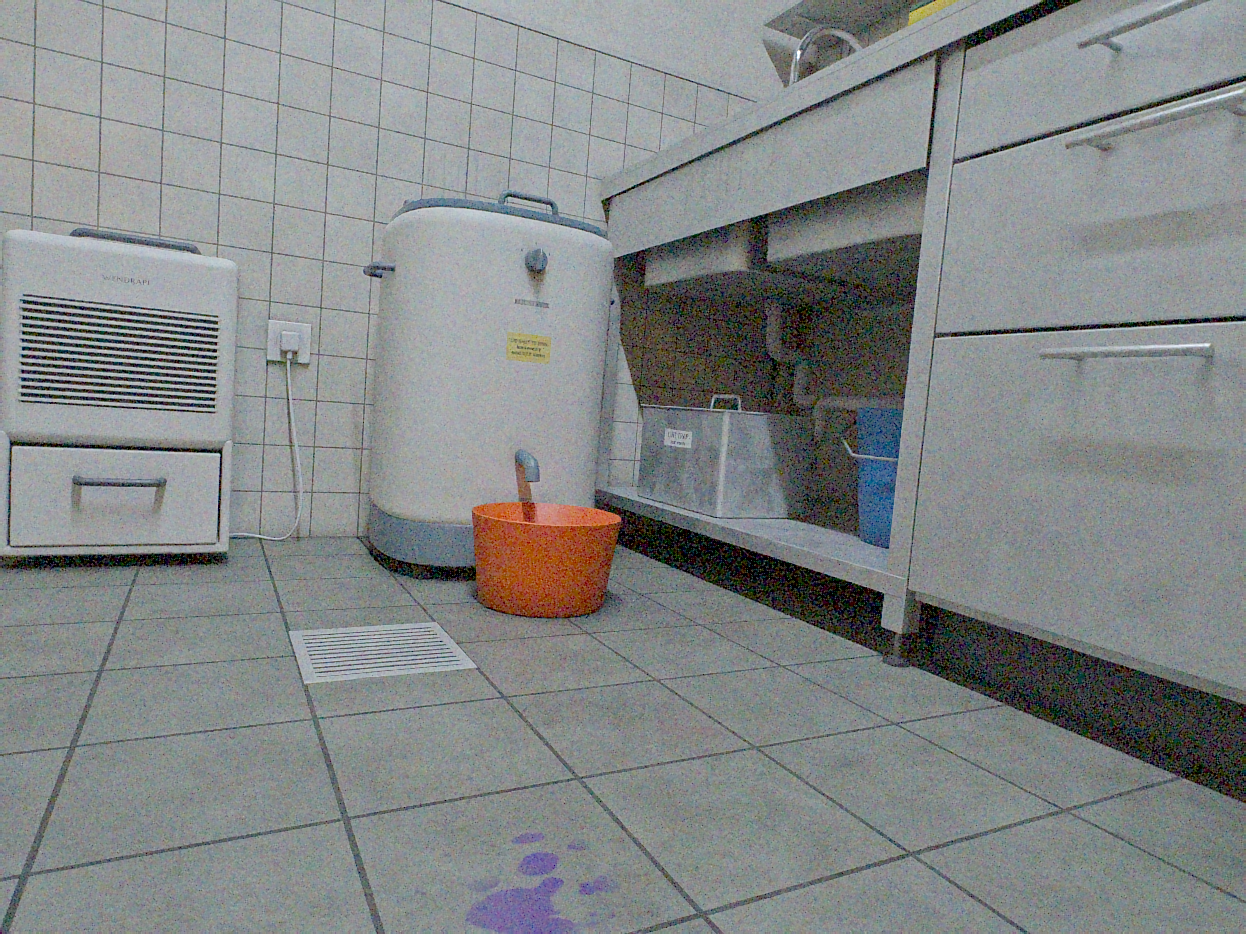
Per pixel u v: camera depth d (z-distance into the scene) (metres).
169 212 1.517
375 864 0.549
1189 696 0.831
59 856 0.531
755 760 0.763
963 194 1.018
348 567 1.442
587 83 1.892
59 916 0.474
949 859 0.614
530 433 1.415
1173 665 0.780
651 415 1.794
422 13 1.698
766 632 1.224
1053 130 0.913
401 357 1.391
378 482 1.487
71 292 1.235
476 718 0.810
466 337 1.352
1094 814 0.708
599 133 1.920
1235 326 0.743
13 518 1.231
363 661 0.946
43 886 0.500
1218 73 0.764
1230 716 0.798
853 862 0.598
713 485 1.565
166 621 1.048
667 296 2.058
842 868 0.589
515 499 1.415
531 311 1.391
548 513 1.414
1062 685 0.952
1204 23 0.776
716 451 1.560
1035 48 0.935
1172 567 0.784
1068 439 0.883
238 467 1.620
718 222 1.501
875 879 0.578
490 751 0.737
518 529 1.177
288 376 1.622
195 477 1.344
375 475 1.516
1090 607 0.855
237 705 0.797
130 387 1.285
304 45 1.597
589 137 1.909
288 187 1.610
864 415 1.366
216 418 1.349
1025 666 0.996
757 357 2.216
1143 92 0.825
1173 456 0.787
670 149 1.646
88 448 1.392
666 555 1.813
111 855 0.536
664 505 1.705
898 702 0.957
